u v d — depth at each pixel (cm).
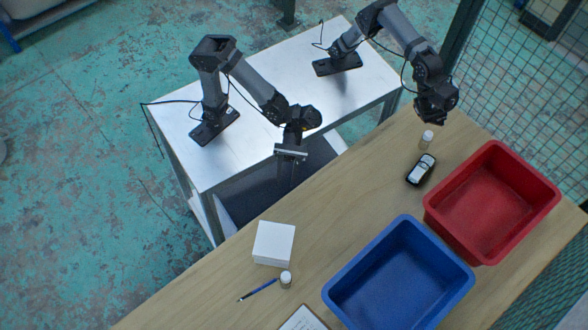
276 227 138.1
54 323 218.0
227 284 138.4
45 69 289.9
